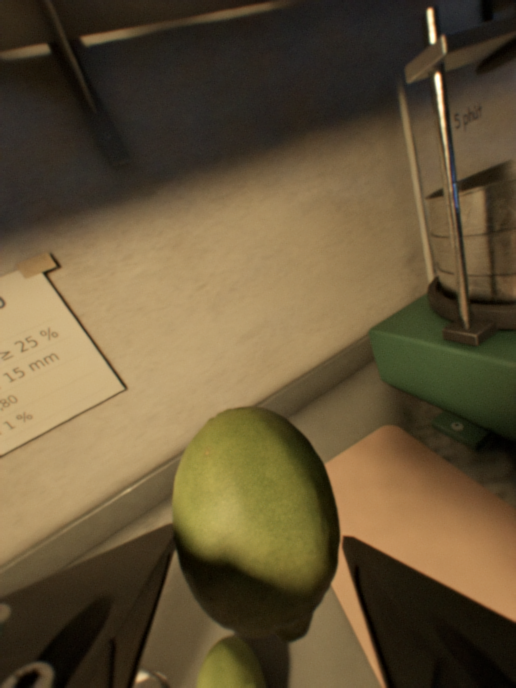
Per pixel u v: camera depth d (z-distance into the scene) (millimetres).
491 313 300
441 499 292
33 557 392
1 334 336
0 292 328
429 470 324
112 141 330
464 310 301
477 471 306
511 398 282
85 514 415
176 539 79
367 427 423
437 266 383
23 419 364
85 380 383
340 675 214
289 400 512
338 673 215
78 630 50
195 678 245
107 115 323
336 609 249
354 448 394
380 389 488
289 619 67
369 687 203
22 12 252
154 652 274
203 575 69
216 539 68
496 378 286
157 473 439
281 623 67
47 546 396
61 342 363
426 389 391
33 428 371
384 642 67
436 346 338
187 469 83
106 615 53
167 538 84
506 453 311
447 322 372
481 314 309
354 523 305
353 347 547
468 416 346
